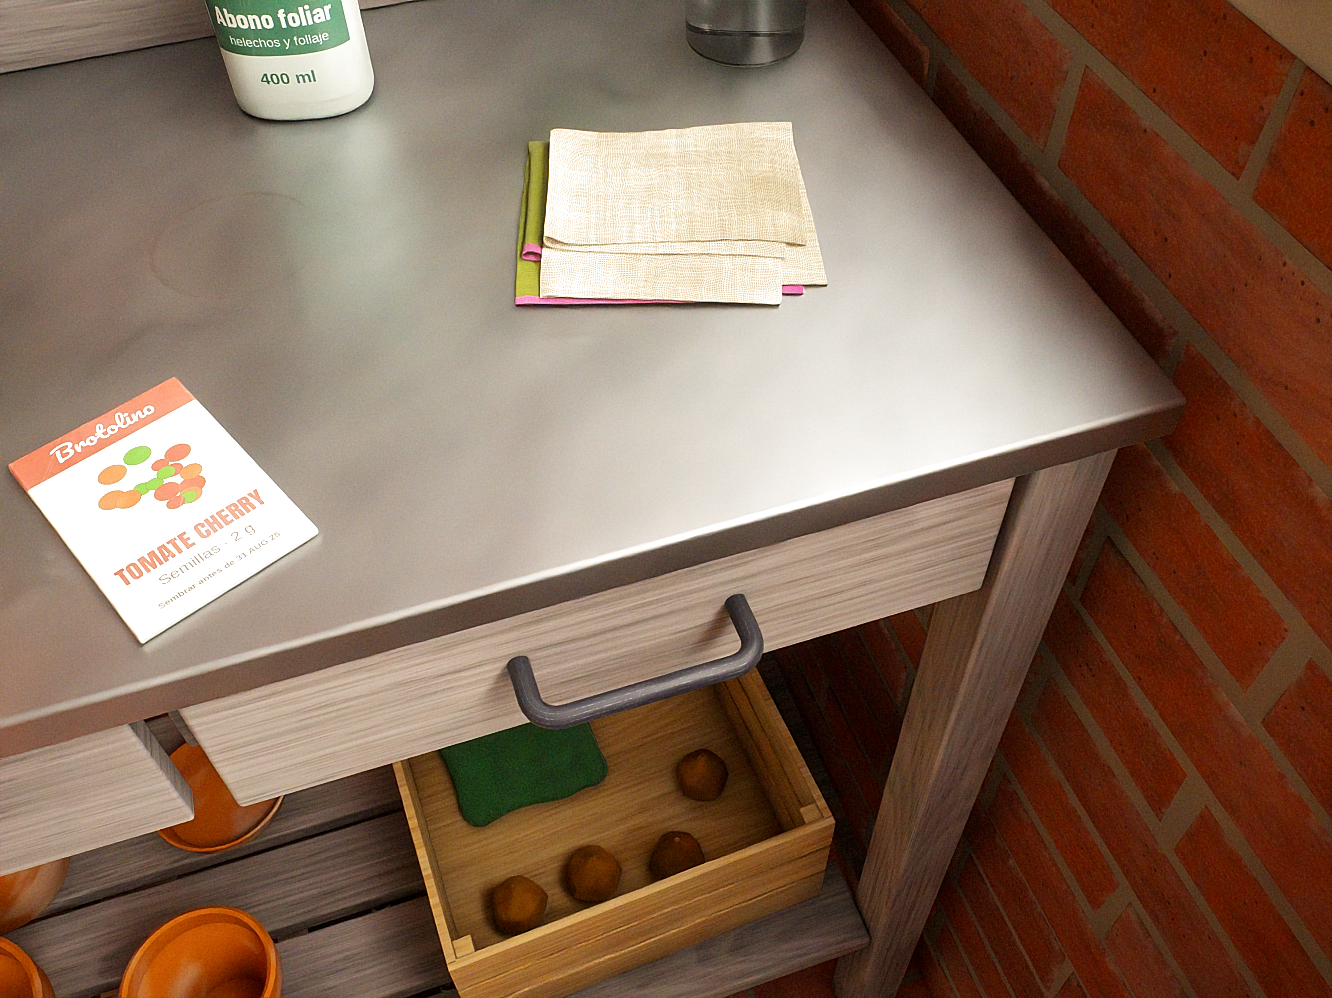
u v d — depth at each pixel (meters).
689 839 1.004
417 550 0.464
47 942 1.003
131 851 1.053
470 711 0.542
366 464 0.492
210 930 0.929
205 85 0.673
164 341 0.541
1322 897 0.560
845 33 0.698
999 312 0.545
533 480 0.485
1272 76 0.462
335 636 0.442
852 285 0.558
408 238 0.585
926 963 1.165
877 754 1.152
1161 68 0.521
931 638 0.703
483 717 0.549
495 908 0.978
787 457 0.491
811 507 0.478
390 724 0.529
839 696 1.220
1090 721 0.736
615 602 0.515
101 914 1.018
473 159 0.625
